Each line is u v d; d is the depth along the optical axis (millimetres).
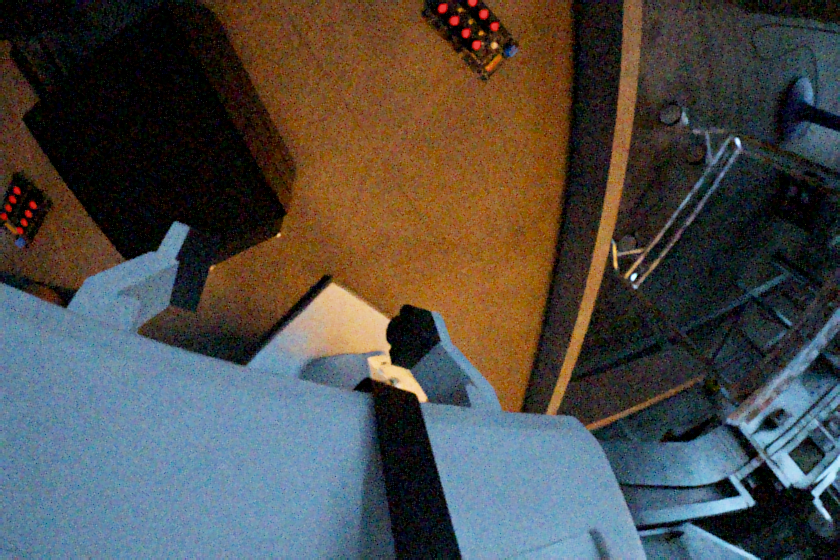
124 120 201
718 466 1039
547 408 592
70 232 349
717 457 1073
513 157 397
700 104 1158
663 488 1080
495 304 515
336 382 463
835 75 1155
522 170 407
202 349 473
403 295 476
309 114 338
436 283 475
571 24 322
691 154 1231
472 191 412
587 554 64
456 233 438
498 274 485
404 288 470
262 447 51
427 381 118
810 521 656
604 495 81
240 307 445
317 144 355
